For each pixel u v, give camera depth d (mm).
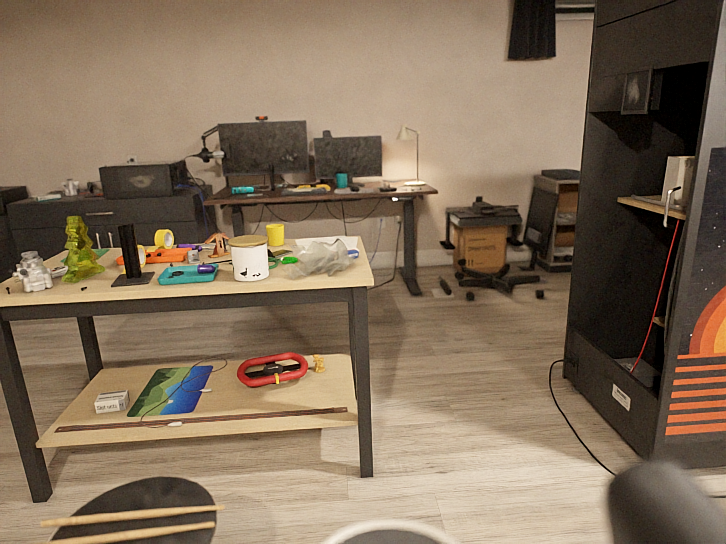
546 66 3886
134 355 2804
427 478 1763
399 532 655
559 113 3995
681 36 1440
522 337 2843
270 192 3529
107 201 3332
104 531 1006
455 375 2455
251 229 4094
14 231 3347
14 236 3357
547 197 3843
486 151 4041
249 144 3543
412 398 2269
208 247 2011
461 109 3935
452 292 3608
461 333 2926
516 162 4083
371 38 3746
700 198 1430
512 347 2726
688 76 1958
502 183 4125
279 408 1823
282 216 4080
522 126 4004
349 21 3703
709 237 1465
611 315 2232
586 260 2149
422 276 3998
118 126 3802
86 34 3612
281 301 1587
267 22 3668
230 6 3623
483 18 3758
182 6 3602
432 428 2045
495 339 2831
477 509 1616
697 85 1971
